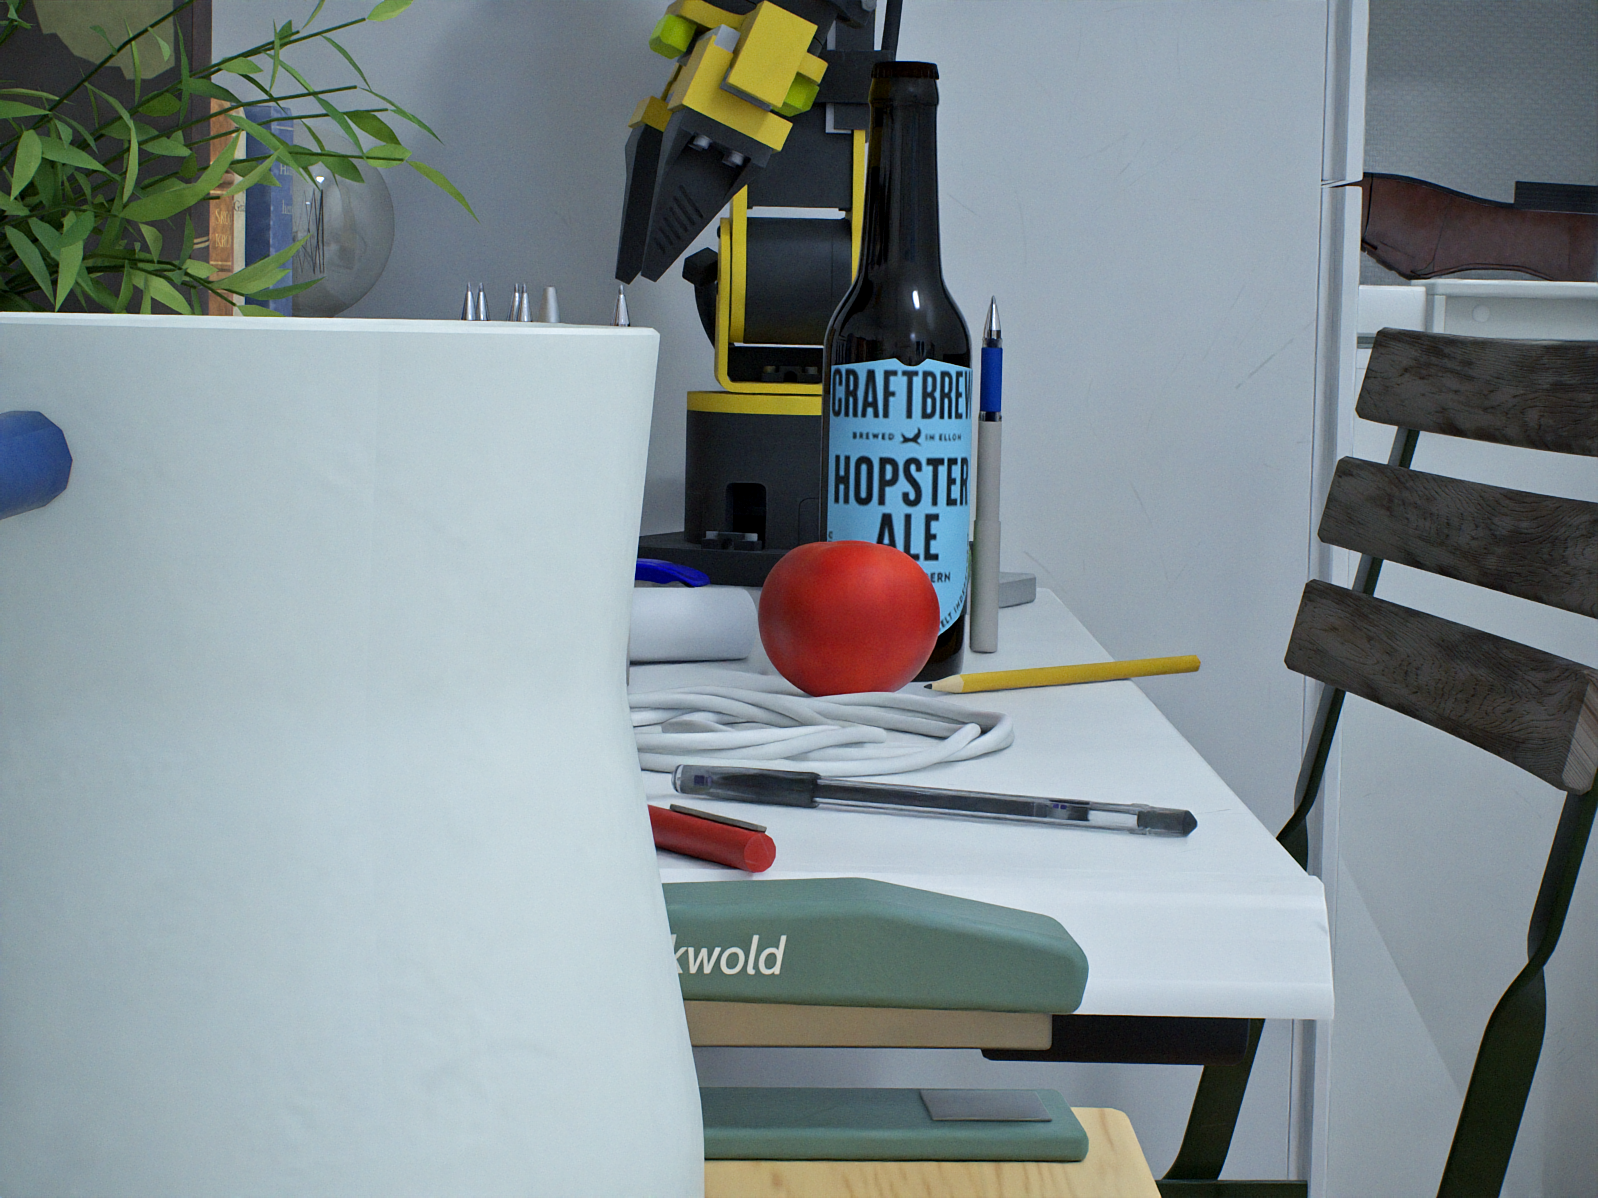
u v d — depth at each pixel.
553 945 0.328
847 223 1.559
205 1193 0.310
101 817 0.314
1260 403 1.735
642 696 1.130
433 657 0.321
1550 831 2.787
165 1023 0.312
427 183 1.727
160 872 0.313
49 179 0.871
